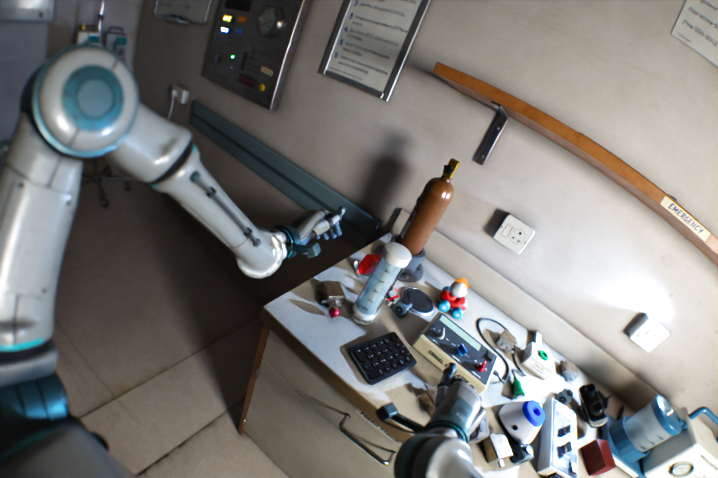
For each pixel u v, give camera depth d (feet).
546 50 2.028
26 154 0.452
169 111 5.770
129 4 5.340
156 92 5.988
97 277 4.359
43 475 0.303
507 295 2.804
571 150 1.943
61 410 0.544
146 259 5.215
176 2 4.700
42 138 0.496
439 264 3.160
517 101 1.605
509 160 2.525
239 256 1.393
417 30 2.585
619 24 1.583
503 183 2.617
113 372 3.293
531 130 2.331
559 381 2.228
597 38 1.739
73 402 2.669
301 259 4.475
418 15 2.514
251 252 1.389
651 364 2.053
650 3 1.350
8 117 4.360
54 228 0.549
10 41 3.502
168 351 3.980
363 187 3.518
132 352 3.678
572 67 1.951
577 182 2.216
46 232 0.528
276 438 2.710
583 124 2.049
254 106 4.180
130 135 0.714
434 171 2.980
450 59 2.537
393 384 1.740
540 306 2.624
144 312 4.312
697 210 1.595
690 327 1.764
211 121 4.786
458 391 1.314
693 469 1.041
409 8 2.550
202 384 3.809
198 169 0.971
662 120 1.623
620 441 1.558
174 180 0.900
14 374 0.442
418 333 2.206
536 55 2.093
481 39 2.312
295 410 2.234
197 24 4.505
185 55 4.938
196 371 3.933
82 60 0.482
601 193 2.110
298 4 3.085
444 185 2.381
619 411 2.045
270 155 4.152
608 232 2.146
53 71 0.432
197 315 4.747
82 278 4.180
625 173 1.340
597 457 1.442
